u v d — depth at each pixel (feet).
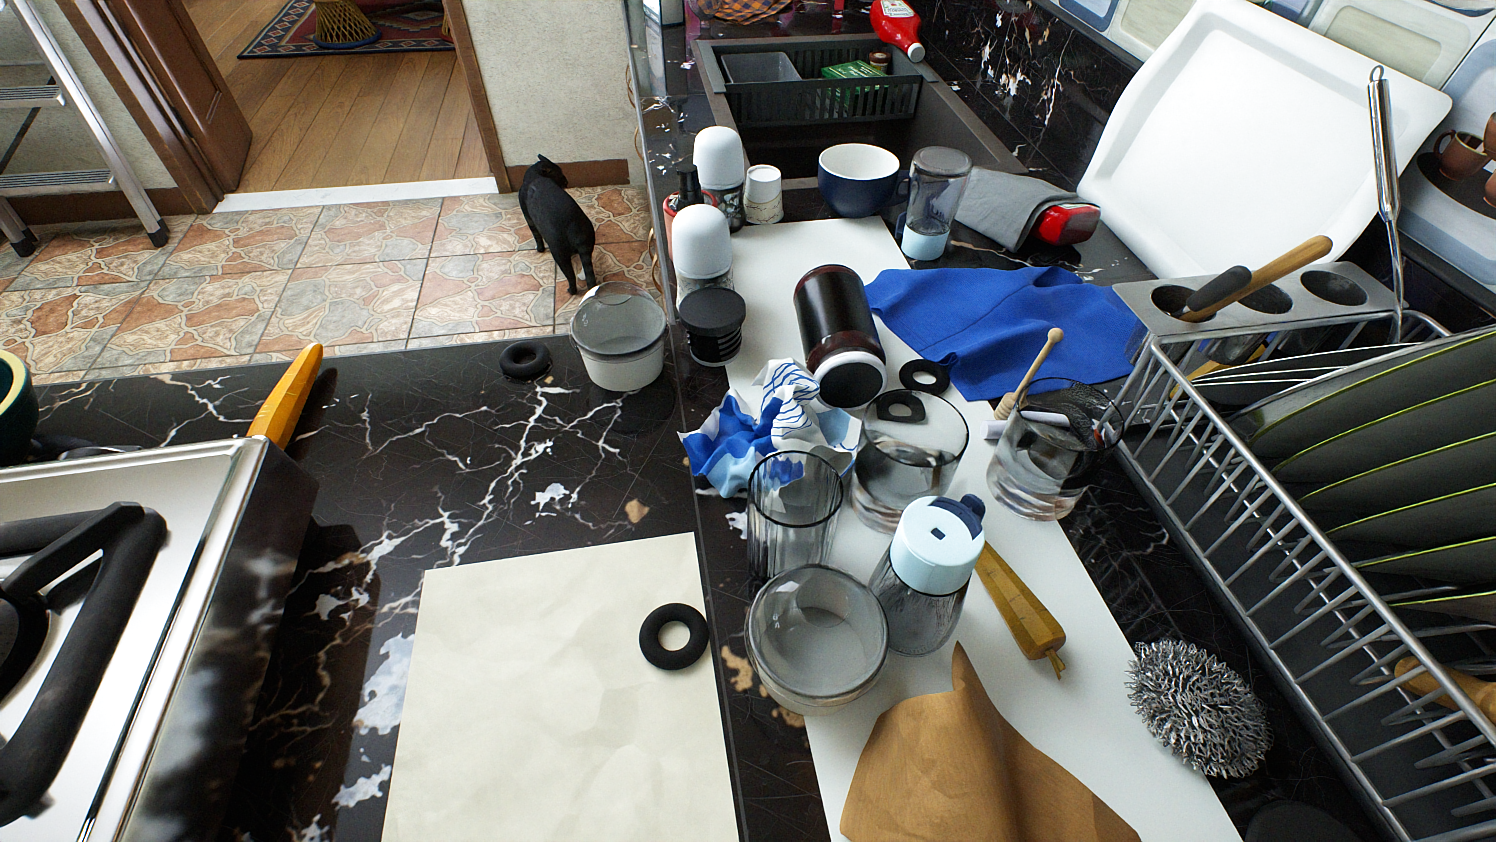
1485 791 1.230
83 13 5.974
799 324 2.184
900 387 2.176
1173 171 2.649
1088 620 1.638
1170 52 2.624
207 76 7.844
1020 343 2.242
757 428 1.944
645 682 1.516
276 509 1.531
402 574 1.688
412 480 1.887
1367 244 2.042
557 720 1.456
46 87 6.051
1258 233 2.319
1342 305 1.825
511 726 1.446
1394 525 1.241
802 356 2.268
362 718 1.452
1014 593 1.586
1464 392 1.099
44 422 2.004
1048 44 3.436
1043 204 2.620
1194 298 1.675
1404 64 1.936
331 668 1.524
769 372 1.992
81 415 2.026
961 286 2.516
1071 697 1.510
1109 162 2.912
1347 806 1.375
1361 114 2.043
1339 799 1.383
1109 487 1.921
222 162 7.556
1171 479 1.931
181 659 1.190
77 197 7.082
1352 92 2.047
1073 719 1.478
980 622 1.628
